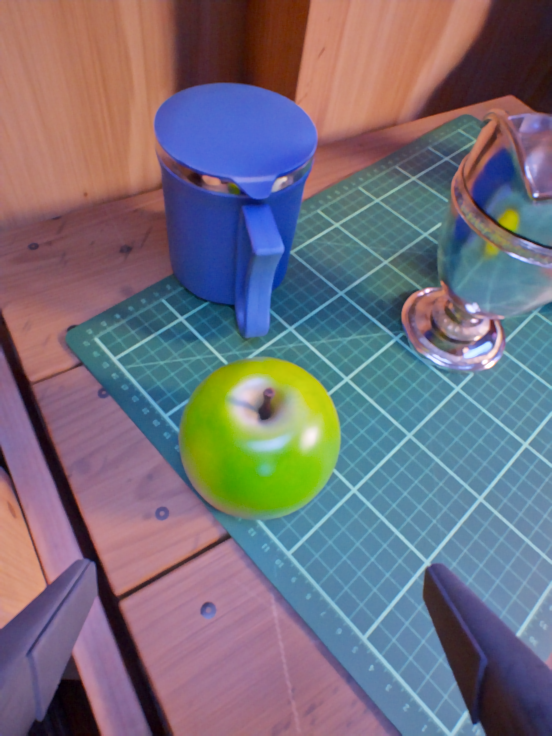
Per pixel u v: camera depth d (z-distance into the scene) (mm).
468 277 252
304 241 363
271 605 230
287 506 209
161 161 252
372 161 432
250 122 259
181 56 406
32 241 338
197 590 230
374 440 280
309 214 380
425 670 220
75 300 315
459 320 308
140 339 300
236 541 242
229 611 227
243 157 242
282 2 360
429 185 417
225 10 396
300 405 205
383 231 379
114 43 372
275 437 198
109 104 406
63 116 394
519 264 228
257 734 203
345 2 350
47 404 274
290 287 337
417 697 214
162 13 374
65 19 344
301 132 259
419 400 298
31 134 392
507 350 327
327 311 329
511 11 561
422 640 226
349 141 445
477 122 481
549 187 273
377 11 470
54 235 344
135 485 254
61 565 245
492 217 222
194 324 311
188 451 210
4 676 81
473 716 91
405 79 556
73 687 448
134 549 237
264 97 274
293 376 214
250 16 401
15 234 340
